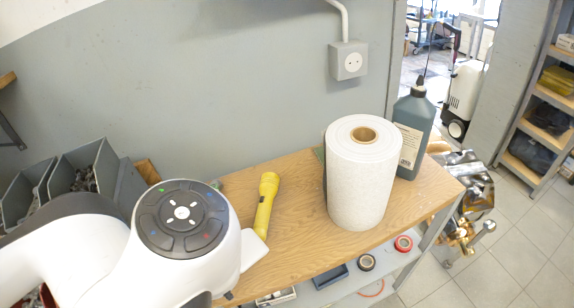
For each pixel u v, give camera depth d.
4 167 0.379
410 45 3.774
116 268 0.134
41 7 0.281
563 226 1.042
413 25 4.145
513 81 1.155
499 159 1.464
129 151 0.510
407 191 0.534
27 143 0.386
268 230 0.497
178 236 0.143
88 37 0.350
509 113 1.244
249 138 0.624
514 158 1.417
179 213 0.157
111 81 0.413
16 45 0.288
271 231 0.494
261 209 0.503
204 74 0.487
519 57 1.068
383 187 0.393
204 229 0.153
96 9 0.331
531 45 0.973
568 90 0.950
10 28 0.268
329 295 0.643
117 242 0.167
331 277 0.685
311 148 0.691
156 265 0.132
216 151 0.607
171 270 0.134
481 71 1.464
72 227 0.151
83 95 0.400
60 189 0.310
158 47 0.419
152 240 0.136
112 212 0.194
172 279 0.136
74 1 0.305
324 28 0.527
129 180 0.397
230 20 0.445
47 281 0.129
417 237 0.751
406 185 0.548
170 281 0.136
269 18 0.471
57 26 0.312
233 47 0.479
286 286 0.414
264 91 0.565
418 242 0.735
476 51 2.368
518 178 1.412
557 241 0.986
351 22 0.541
